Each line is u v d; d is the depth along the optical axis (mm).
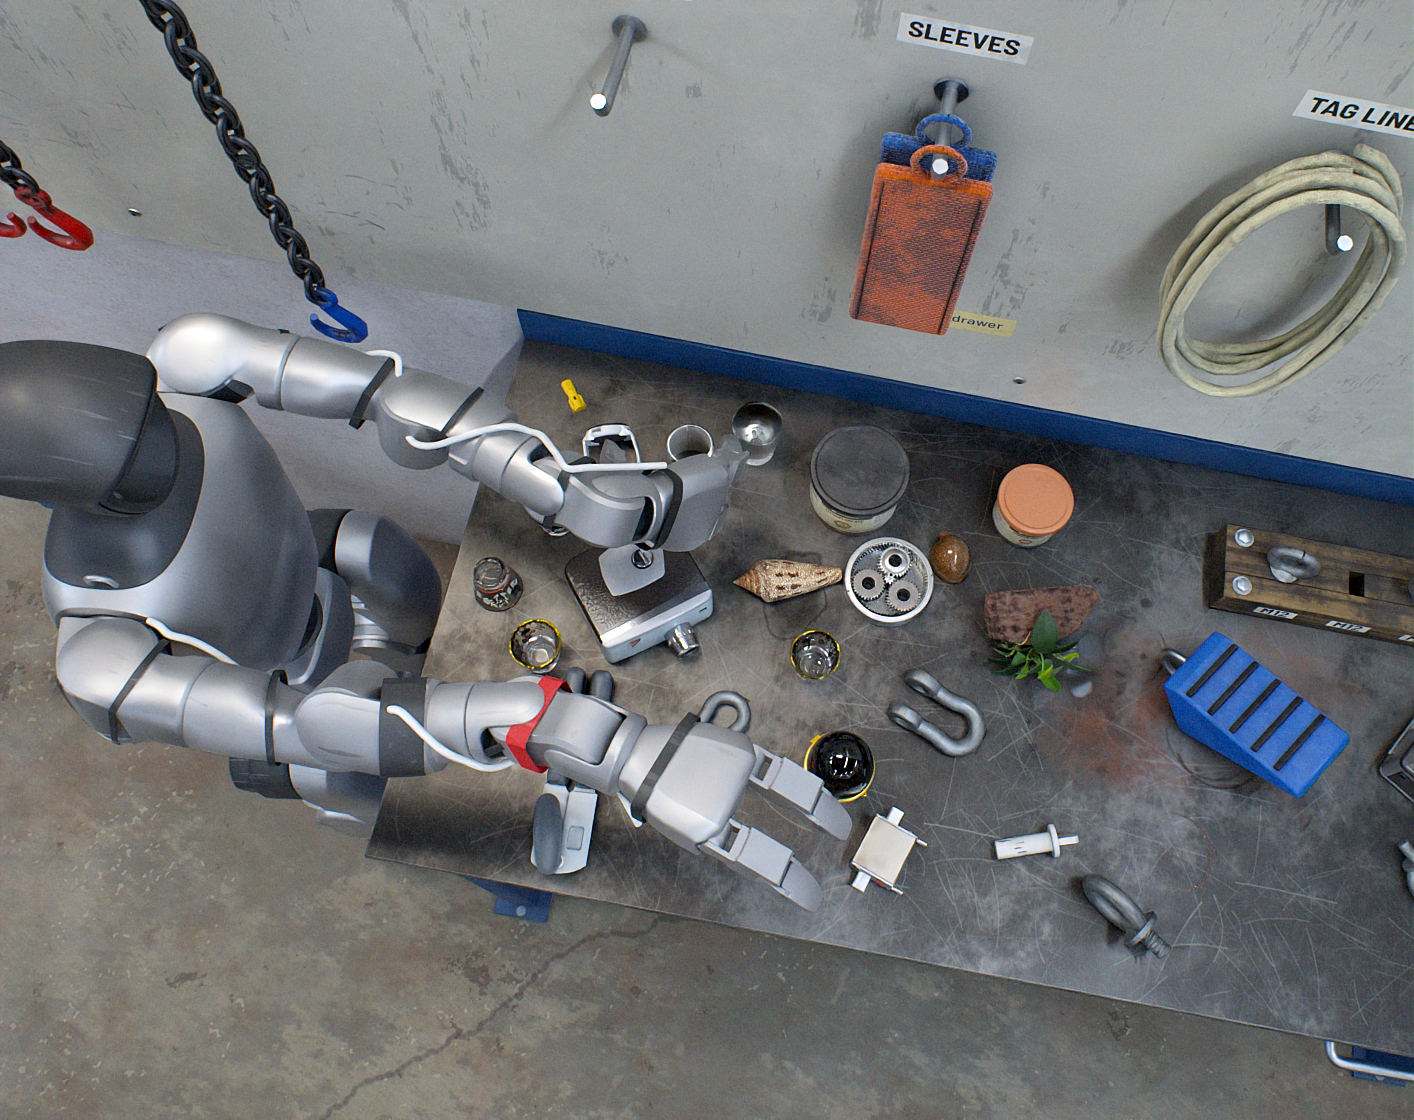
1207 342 1083
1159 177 929
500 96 977
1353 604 1316
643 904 1194
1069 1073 1941
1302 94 830
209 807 2001
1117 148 909
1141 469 1409
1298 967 1215
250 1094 1851
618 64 862
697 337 1273
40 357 864
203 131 1091
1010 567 1353
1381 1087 1966
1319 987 1209
